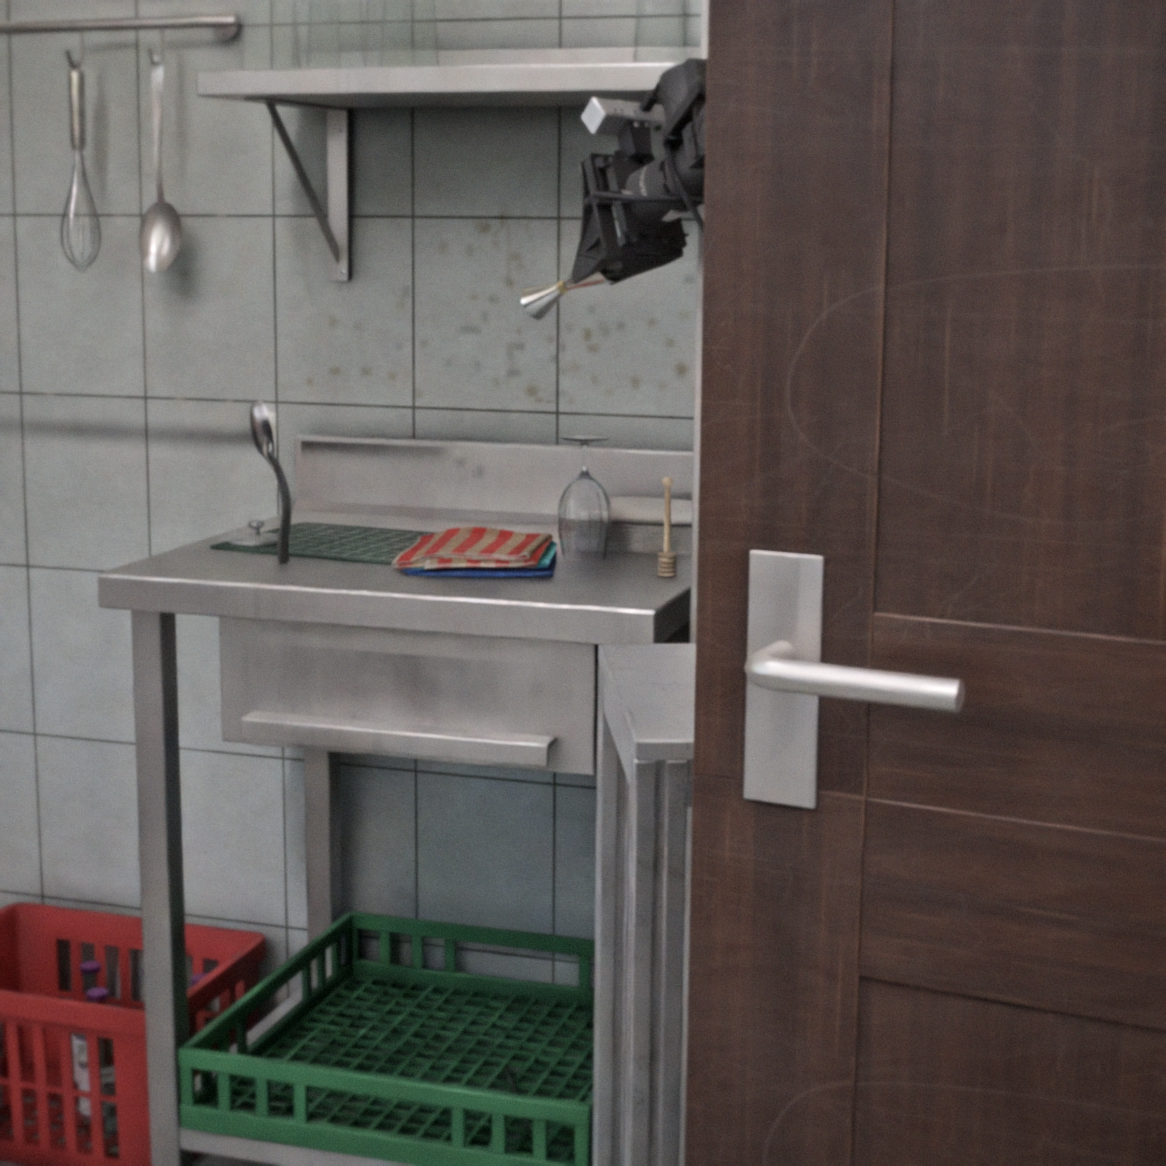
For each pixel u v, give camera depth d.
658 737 1.501
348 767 2.750
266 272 2.659
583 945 2.645
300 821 2.787
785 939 1.188
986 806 1.118
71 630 2.841
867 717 1.142
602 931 1.839
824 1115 1.195
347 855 2.774
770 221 1.121
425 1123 2.296
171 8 2.633
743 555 1.161
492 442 2.588
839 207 1.101
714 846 1.200
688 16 2.438
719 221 1.135
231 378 2.700
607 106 1.858
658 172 1.823
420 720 2.128
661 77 1.819
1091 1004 1.108
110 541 2.798
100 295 2.736
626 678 1.693
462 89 2.235
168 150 2.670
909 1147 1.176
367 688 2.140
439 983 2.718
